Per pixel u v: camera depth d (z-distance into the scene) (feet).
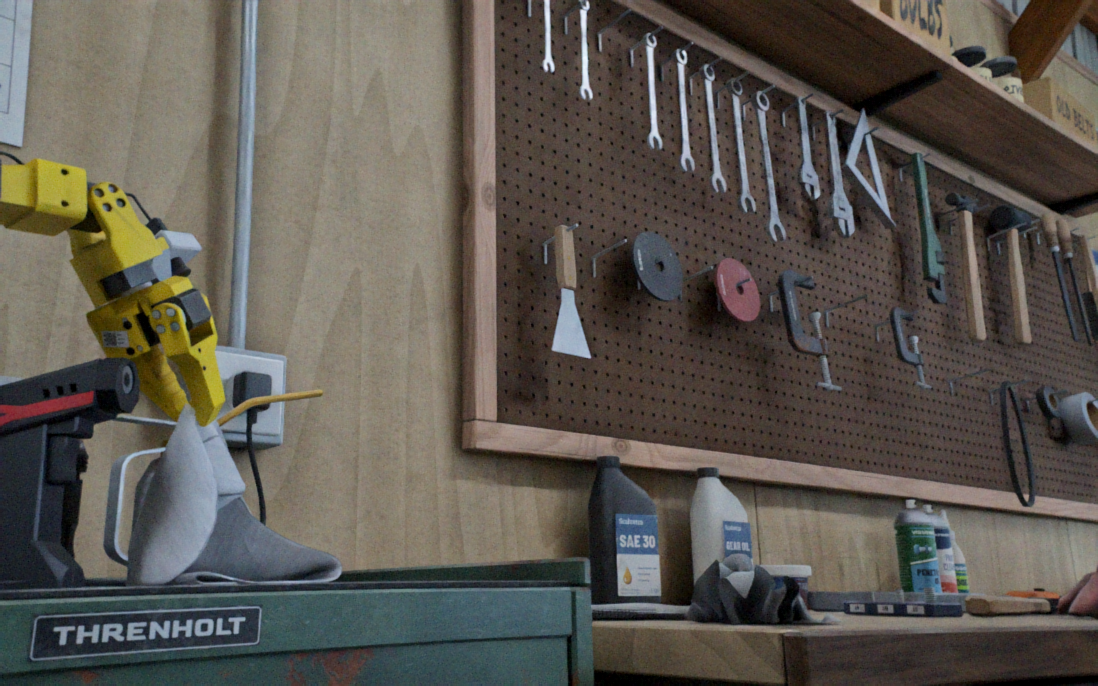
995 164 8.474
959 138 7.973
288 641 1.995
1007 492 7.631
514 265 4.742
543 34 5.166
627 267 5.287
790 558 5.913
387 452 4.182
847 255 6.802
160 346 3.632
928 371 7.241
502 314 4.635
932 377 7.263
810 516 6.125
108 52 3.714
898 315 6.699
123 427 3.498
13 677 1.690
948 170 7.969
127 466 3.484
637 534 4.661
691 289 5.619
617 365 5.099
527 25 5.098
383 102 4.503
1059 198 9.242
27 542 1.998
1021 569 7.761
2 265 3.348
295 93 4.204
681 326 5.501
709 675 2.608
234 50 4.053
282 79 4.175
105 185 2.219
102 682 1.772
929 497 6.880
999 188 8.524
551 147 5.059
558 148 5.092
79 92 3.618
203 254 3.802
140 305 2.277
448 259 4.589
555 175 5.042
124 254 2.220
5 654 1.681
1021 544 7.842
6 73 3.459
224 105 3.977
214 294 3.801
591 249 5.124
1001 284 8.282
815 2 6.113
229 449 3.731
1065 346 8.866
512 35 5.012
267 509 3.787
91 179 3.585
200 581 2.277
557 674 2.443
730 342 5.771
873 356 6.789
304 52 4.272
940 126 7.760
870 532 6.524
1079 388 8.888
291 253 4.050
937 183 7.855
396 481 4.186
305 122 4.210
